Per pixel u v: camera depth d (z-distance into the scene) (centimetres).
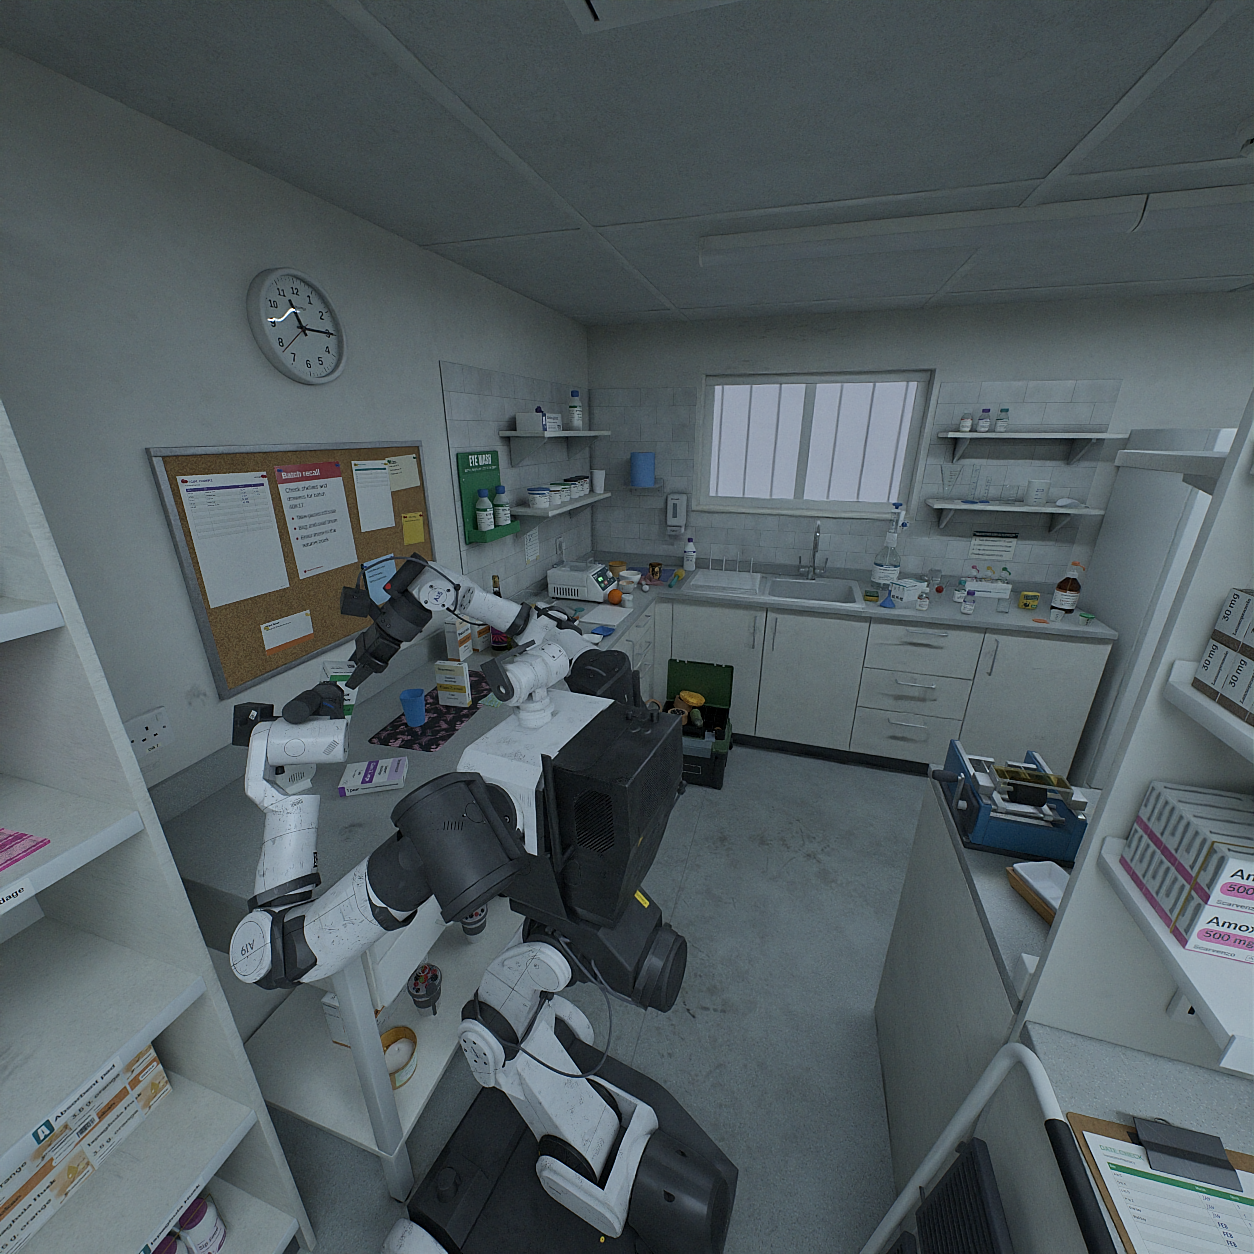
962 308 259.3
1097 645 237.4
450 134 110.0
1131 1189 61.5
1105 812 66.7
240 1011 143.4
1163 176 126.9
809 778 284.2
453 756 143.1
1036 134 109.1
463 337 204.2
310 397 144.1
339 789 126.5
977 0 75.2
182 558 116.4
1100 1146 65.1
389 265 165.6
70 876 91.7
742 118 103.9
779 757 302.4
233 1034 95.9
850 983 179.0
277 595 139.7
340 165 123.1
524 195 138.5
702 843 239.3
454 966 163.1
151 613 113.3
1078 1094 70.7
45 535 64.7
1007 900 99.9
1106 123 104.2
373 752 144.8
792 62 88.0
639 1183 105.4
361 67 89.7
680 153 117.2
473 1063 107.4
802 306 261.7
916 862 142.6
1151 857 60.2
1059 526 269.5
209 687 126.5
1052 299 245.9
